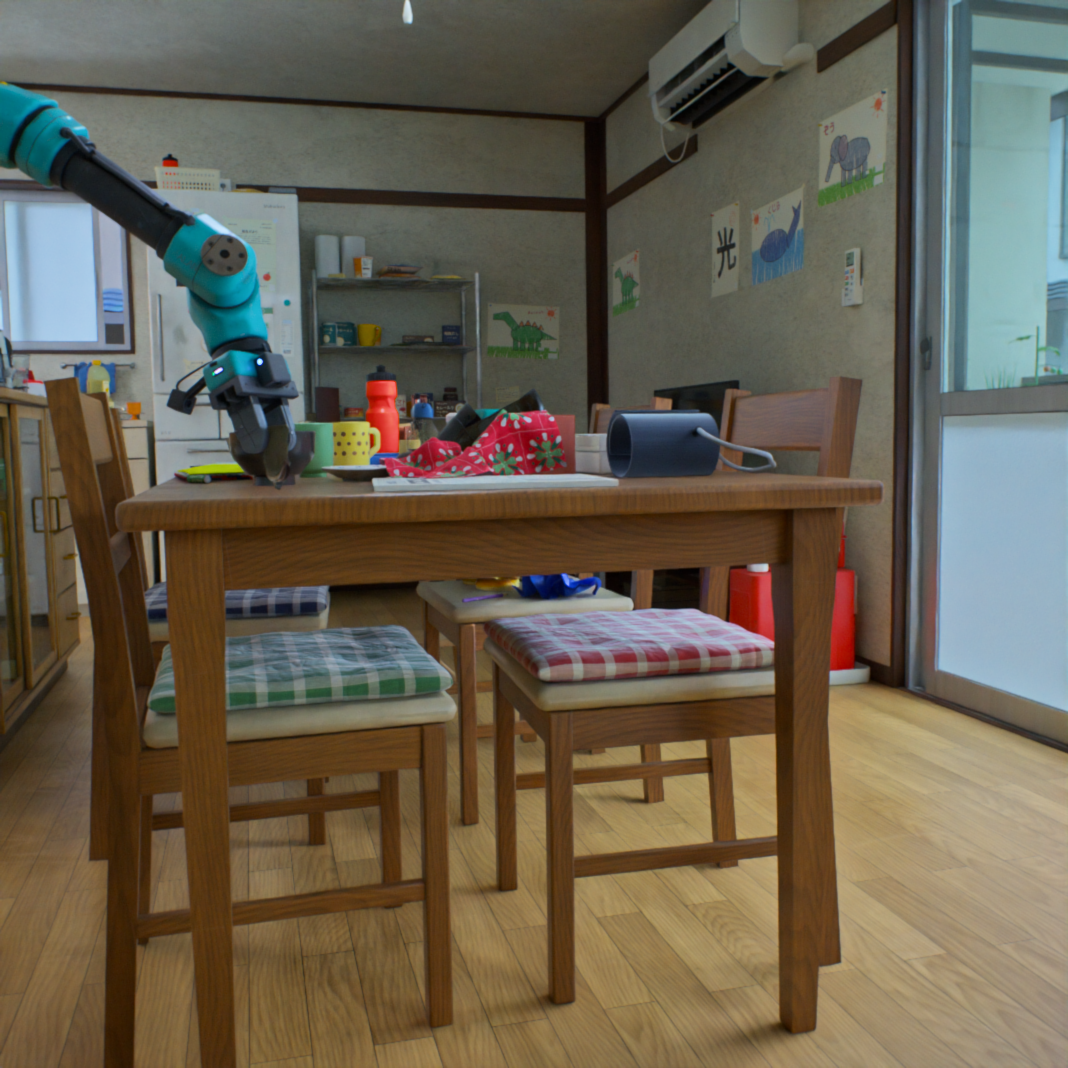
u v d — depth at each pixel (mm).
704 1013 1390
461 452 1478
